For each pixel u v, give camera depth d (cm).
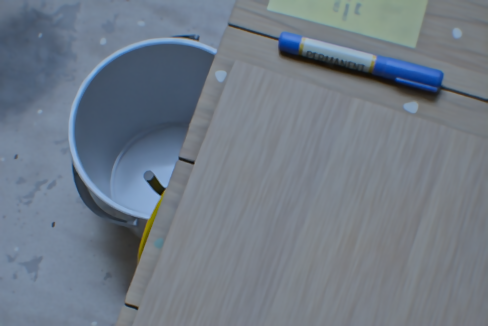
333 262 75.5
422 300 74.7
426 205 76.9
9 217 161.3
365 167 77.8
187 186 77.2
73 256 159.4
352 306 74.6
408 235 76.2
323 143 78.4
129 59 145.0
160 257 75.6
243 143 78.3
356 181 77.4
